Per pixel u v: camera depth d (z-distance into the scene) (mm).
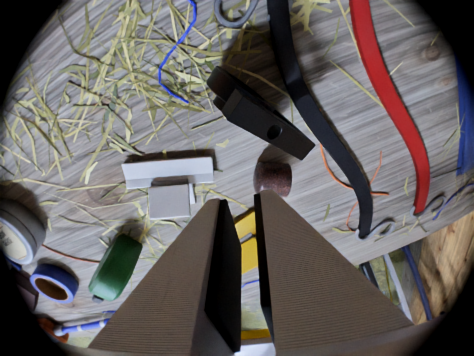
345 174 261
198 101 213
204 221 53
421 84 215
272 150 245
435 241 1241
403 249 1251
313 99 215
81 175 243
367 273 1242
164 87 201
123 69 190
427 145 255
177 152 238
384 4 175
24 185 241
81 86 195
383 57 201
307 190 276
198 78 202
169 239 303
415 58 201
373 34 184
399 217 315
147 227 287
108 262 251
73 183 248
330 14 180
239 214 288
